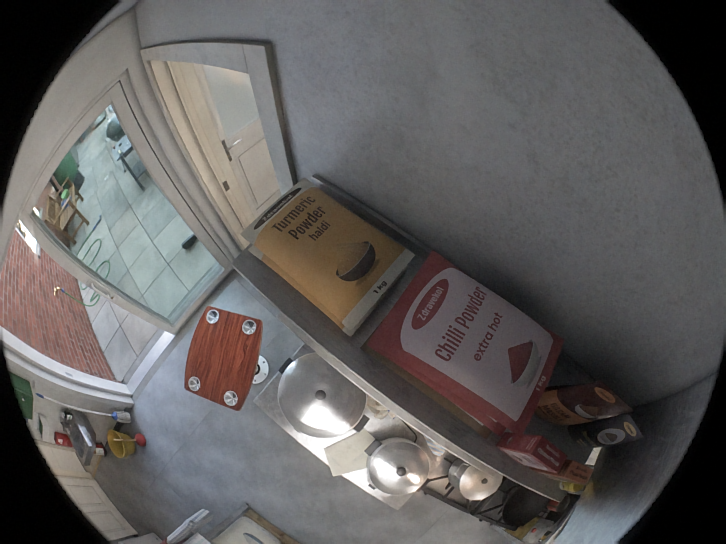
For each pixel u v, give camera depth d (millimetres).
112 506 1115
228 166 1608
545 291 383
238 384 1483
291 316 494
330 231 443
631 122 127
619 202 199
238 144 1814
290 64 358
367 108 353
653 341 243
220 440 1876
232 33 346
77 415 1052
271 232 448
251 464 1820
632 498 129
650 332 243
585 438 356
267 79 398
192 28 367
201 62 453
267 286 514
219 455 1820
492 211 353
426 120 311
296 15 262
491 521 1263
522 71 183
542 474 359
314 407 1066
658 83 55
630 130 134
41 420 495
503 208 335
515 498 1316
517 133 243
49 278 1515
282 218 458
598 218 235
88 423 1168
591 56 111
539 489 361
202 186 1457
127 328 2174
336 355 471
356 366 465
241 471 1784
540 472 343
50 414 690
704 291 111
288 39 311
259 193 2377
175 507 1501
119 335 2136
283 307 500
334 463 1171
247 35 338
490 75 210
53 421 713
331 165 522
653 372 262
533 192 284
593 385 276
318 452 1191
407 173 410
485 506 1384
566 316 381
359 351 475
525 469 385
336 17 243
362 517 1679
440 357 329
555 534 818
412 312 368
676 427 137
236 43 350
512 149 263
